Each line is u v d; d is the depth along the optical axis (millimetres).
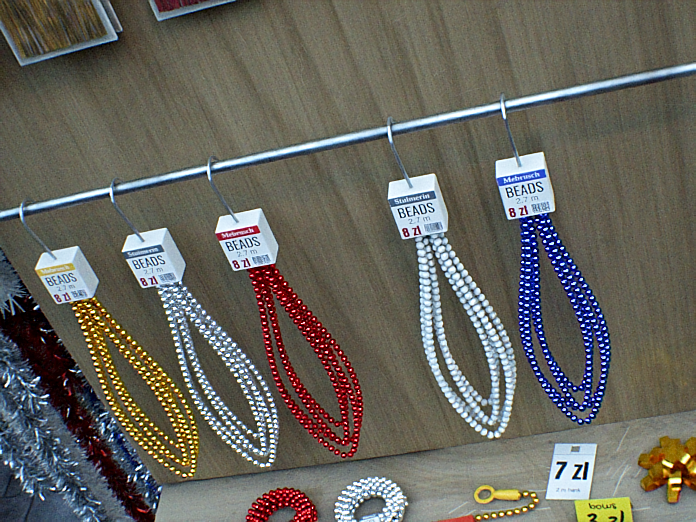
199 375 1172
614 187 1043
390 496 1277
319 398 1279
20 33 934
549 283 1131
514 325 1175
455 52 962
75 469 1651
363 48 967
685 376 1205
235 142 1047
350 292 1163
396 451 1331
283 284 1082
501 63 965
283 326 1205
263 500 1333
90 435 1669
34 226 1139
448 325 1183
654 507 1176
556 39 944
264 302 1089
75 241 1148
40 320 1623
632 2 913
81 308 1122
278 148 974
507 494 1239
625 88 895
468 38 951
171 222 1120
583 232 1083
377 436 1315
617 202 1054
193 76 1001
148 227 1127
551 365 1115
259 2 945
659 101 975
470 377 1234
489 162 1037
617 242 1087
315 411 1198
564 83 972
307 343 1219
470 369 1225
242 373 1153
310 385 1265
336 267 1141
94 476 1665
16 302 1485
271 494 1337
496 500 1252
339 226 1104
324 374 1251
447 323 1181
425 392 1256
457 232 1097
